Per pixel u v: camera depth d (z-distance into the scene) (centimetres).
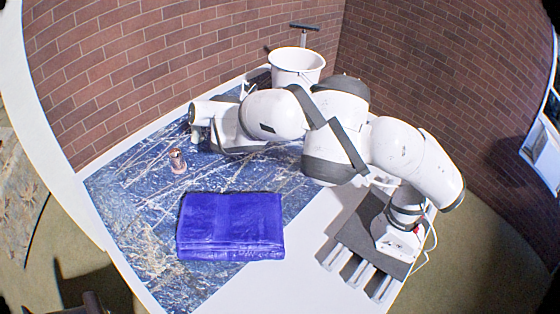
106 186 95.4
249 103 53.9
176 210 91.5
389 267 74.5
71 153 101.2
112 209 88.2
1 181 100.4
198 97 141.9
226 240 77.2
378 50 214.1
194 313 65.8
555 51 62.4
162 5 100.4
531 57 98.1
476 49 142.8
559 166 91.7
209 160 109.7
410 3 165.5
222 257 76.9
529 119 124.4
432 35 167.8
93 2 72.3
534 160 124.4
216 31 134.3
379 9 189.6
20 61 54.8
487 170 180.7
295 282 75.8
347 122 45.3
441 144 211.9
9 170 111.2
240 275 76.6
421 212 65.0
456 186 50.4
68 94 86.4
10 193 109.9
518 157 146.7
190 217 82.9
